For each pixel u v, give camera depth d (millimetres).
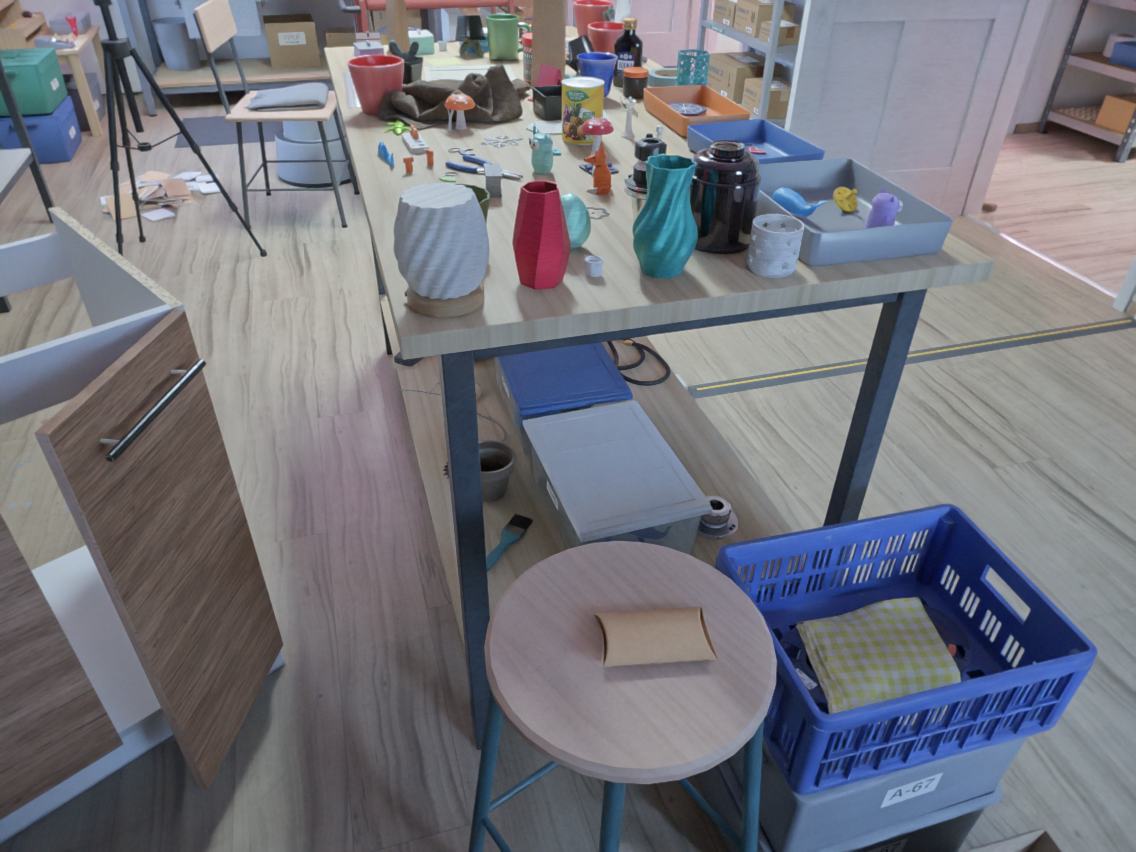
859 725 957
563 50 1773
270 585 1798
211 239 3337
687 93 1702
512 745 1488
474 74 1585
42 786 1285
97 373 1088
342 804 1392
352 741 1490
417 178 1324
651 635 869
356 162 1385
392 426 2291
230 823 1363
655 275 1030
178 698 1193
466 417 1049
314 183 3831
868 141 3336
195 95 5186
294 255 3220
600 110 1463
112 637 1534
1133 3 4113
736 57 4838
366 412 2346
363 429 2278
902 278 1063
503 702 825
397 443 2227
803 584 1257
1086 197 3889
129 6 5032
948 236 1157
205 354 2595
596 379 1823
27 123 3928
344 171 3554
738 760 1227
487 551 1585
